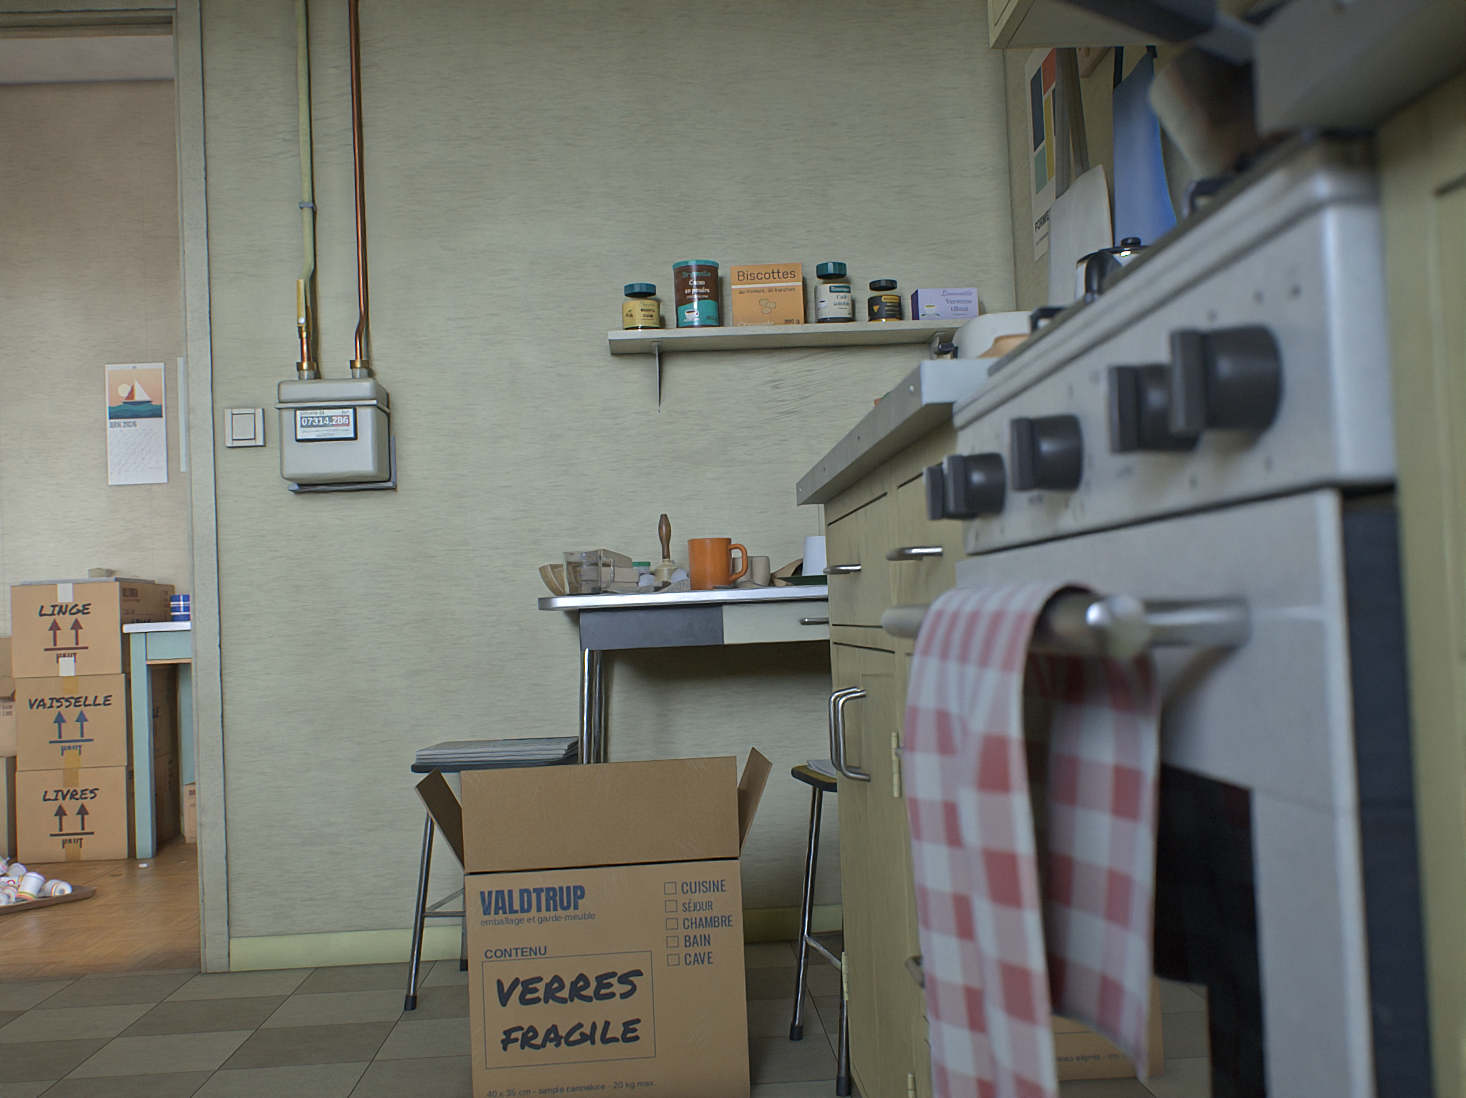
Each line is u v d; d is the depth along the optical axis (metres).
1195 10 0.564
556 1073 2.221
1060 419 0.767
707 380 3.350
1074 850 0.677
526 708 3.299
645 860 2.245
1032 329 0.915
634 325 3.223
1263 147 0.621
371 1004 2.902
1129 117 2.349
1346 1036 0.477
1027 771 0.808
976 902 0.624
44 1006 3.003
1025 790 0.582
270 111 3.325
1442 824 0.454
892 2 3.407
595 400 3.335
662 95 3.372
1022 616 0.602
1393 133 0.466
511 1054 2.216
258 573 3.282
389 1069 2.469
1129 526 0.726
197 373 3.282
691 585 2.821
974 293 3.271
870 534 1.643
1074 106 2.661
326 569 3.290
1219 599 0.544
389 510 3.302
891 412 1.229
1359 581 0.493
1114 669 0.647
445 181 3.338
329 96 3.333
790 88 3.387
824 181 3.382
